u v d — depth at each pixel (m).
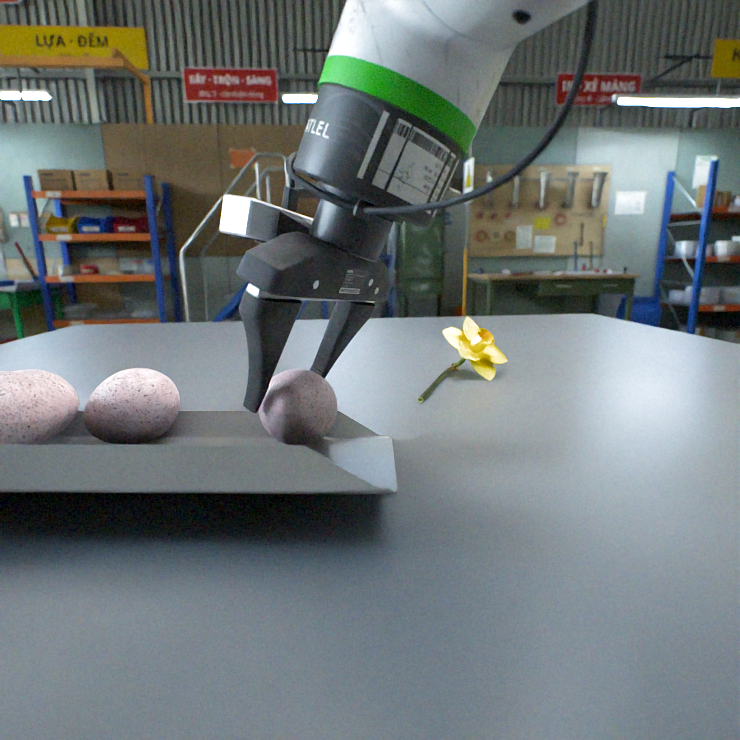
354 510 0.283
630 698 0.161
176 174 4.279
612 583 0.218
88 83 6.467
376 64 0.253
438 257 6.677
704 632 0.189
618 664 0.174
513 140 4.420
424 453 0.365
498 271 4.682
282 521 0.272
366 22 0.254
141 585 0.220
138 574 0.228
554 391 0.528
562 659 0.177
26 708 0.160
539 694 0.163
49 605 0.208
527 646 0.183
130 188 3.909
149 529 0.266
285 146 4.292
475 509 0.283
